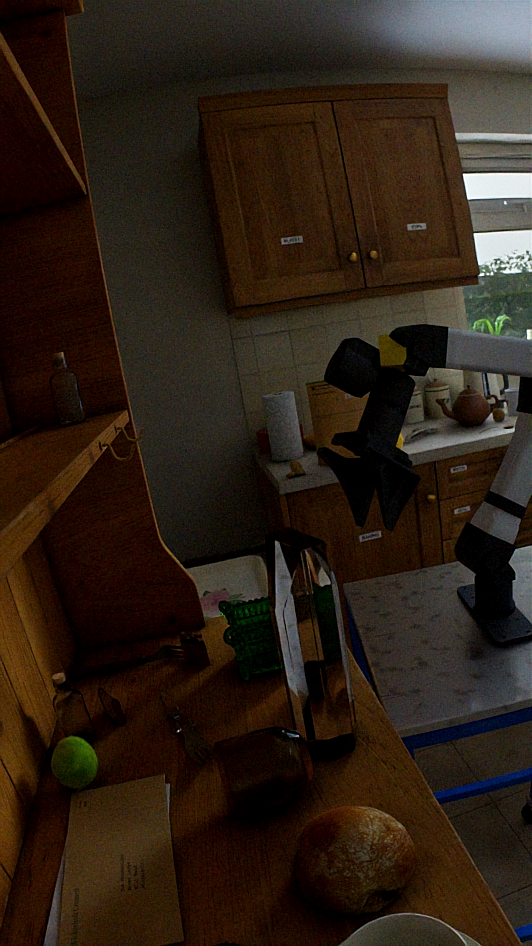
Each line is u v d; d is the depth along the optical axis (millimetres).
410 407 2157
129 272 2045
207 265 2086
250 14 1483
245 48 1714
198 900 404
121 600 882
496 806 1348
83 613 877
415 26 1653
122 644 895
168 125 1938
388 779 514
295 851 445
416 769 519
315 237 1820
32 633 697
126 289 2057
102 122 1894
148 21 1419
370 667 803
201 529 2307
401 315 2238
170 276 2073
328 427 1707
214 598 1407
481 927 330
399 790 496
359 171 1789
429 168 1822
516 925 976
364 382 720
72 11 680
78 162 729
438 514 1800
